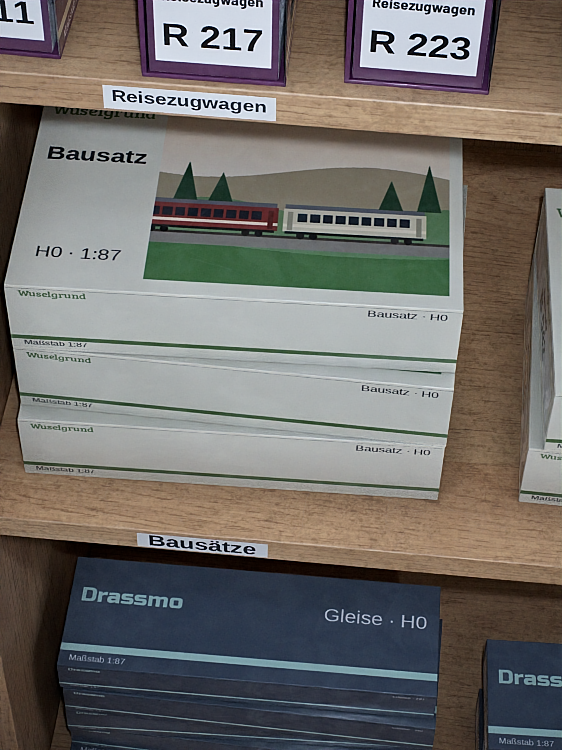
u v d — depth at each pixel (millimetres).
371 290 935
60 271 940
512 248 1168
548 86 768
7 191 1032
